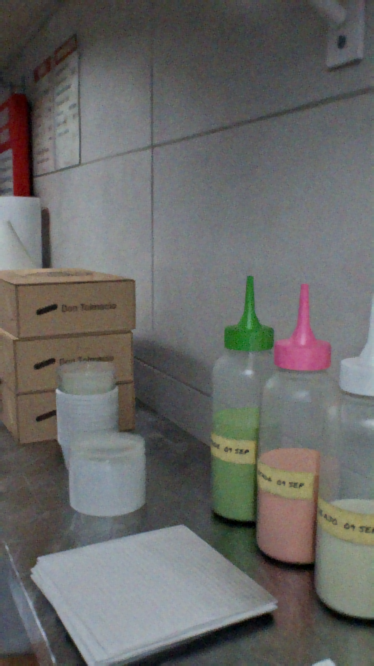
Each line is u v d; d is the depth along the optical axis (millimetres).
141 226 873
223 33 644
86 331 745
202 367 737
